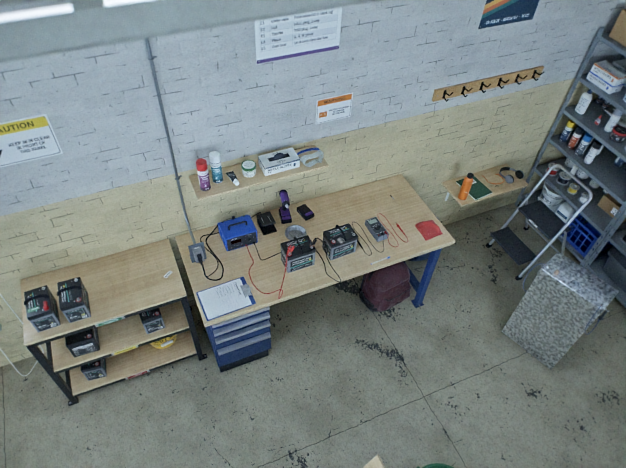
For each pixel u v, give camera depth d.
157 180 2.993
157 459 3.238
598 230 4.089
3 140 2.431
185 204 3.222
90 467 3.191
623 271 4.050
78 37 0.939
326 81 2.969
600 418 3.513
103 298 3.036
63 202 2.835
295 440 3.350
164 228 3.299
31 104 2.366
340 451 3.311
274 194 3.489
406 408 3.522
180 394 3.537
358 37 2.837
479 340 3.906
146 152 2.820
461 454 3.321
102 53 2.330
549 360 3.716
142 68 2.460
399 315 4.037
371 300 3.935
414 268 4.365
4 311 3.253
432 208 4.434
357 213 3.588
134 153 2.793
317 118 3.137
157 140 2.793
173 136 2.816
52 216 2.873
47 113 2.429
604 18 3.548
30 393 3.502
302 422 3.433
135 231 3.215
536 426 3.463
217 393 3.551
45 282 3.100
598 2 3.407
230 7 1.023
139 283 3.119
